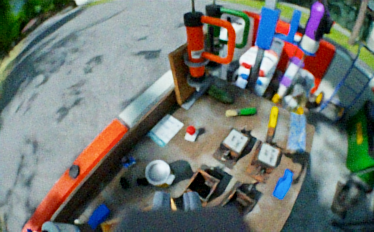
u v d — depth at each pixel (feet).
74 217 1.537
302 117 1.870
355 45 9.617
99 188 1.815
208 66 2.180
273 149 1.658
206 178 1.724
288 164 1.743
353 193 2.587
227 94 2.349
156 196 0.295
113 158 1.900
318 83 5.323
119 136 2.629
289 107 4.374
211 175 1.685
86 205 1.661
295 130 1.949
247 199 1.403
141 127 2.116
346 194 2.630
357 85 3.742
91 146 2.528
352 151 3.491
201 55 1.644
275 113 2.124
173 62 1.784
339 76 4.363
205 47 1.897
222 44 1.912
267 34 2.154
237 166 1.849
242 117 2.270
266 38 2.223
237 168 1.834
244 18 1.353
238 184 1.690
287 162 1.762
